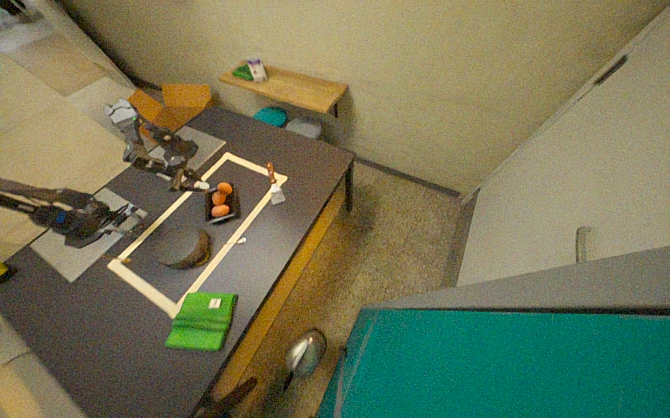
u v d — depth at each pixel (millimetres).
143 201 1021
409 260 1507
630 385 52
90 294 801
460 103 1138
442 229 1619
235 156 1151
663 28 608
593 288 70
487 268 942
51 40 4054
